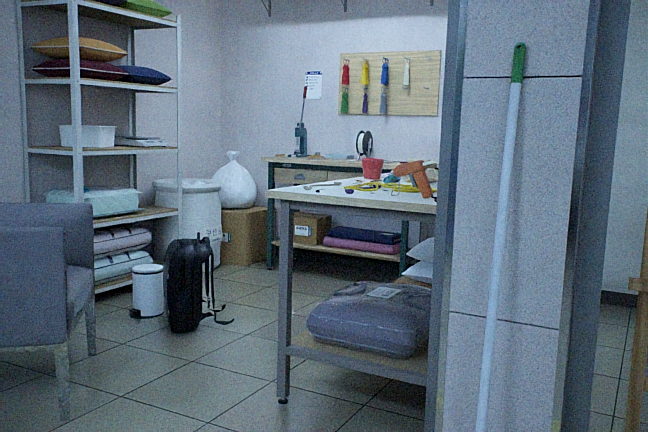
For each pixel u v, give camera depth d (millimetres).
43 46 3637
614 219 4046
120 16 3984
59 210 2796
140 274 3511
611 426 2417
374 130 4750
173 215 4479
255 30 5140
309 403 2520
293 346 2474
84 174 4180
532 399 1622
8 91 3649
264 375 2785
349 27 4749
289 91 5057
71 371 2776
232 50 5268
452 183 1652
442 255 1779
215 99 5324
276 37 5055
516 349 1626
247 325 3462
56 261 2228
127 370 2800
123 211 3943
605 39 1525
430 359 1834
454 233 1667
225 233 4933
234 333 3326
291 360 2970
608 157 1551
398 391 2660
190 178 4901
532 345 1606
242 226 4849
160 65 4710
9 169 3699
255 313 3684
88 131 3794
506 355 1640
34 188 3857
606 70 1531
